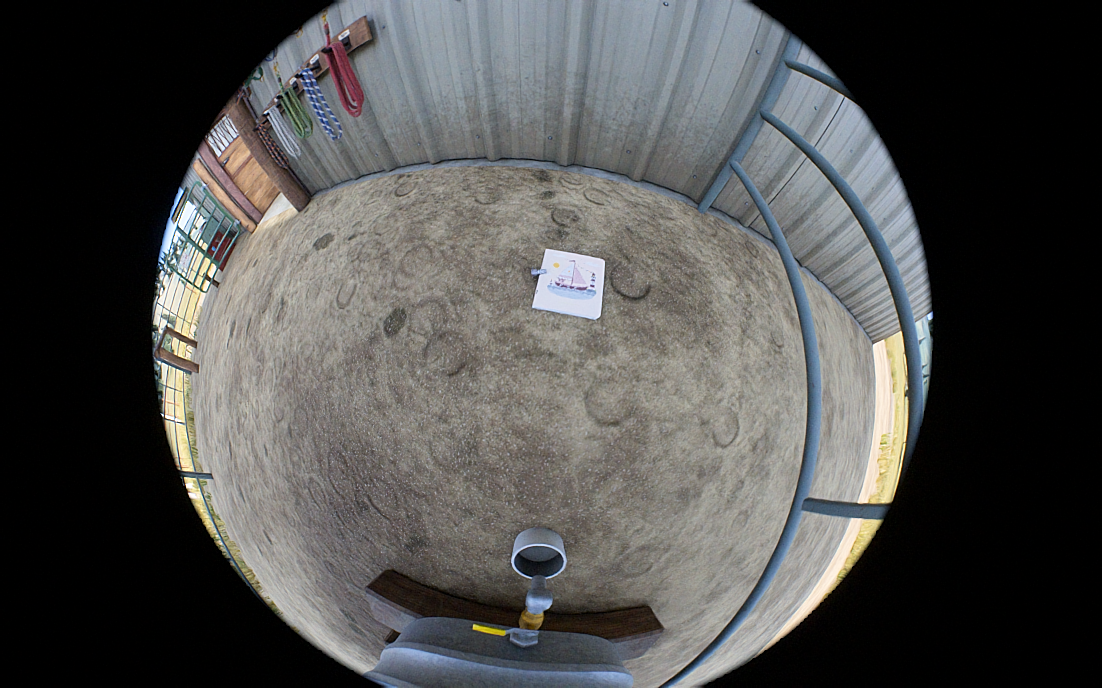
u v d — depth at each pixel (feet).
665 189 2.410
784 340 1.727
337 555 0.817
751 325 1.776
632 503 1.282
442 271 1.885
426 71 1.103
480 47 0.887
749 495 1.178
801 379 1.553
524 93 1.540
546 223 2.079
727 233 2.220
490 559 1.101
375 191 2.417
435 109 1.686
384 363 1.599
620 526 1.216
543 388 1.577
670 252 2.017
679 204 2.320
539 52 1.004
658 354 1.667
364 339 1.661
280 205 3.003
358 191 2.480
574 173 2.410
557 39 0.833
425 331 1.698
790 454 1.254
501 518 1.245
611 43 0.775
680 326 1.750
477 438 1.447
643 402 1.544
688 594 0.797
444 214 2.138
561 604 0.911
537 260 1.926
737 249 2.134
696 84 0.891
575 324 1.737
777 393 1.520
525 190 2.262
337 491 1.152
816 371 0.646
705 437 1.432
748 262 2.076
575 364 1.636
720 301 1.852
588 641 0.400
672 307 1.807
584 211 2.155
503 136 2.154
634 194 2.312
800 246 1.964
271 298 1.826
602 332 1.720
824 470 1.003
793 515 0.388
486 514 1.251
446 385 1.564
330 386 1.496
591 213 2.148
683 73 0.841
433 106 1.637
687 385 1.582
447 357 1.634
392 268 1.906
